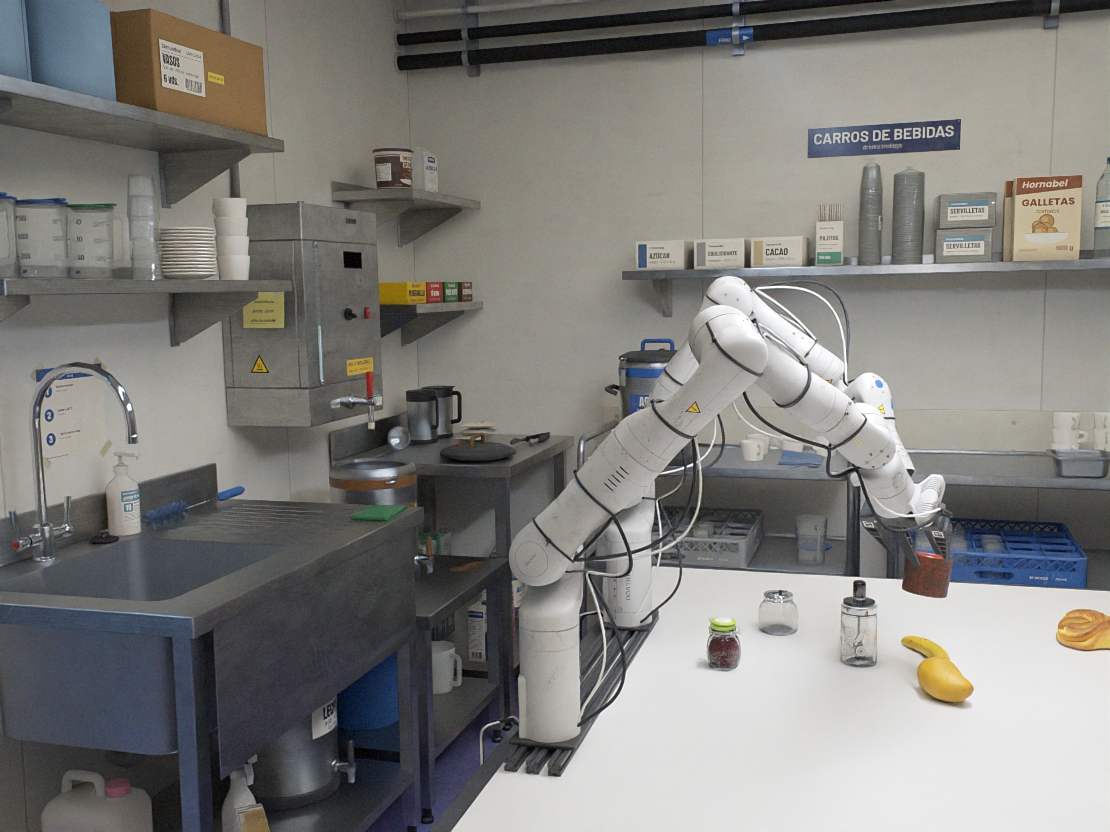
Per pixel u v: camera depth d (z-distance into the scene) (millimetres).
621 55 4046
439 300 3962
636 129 4063
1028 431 3782
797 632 2263
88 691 2144
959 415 3839
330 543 2518
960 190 3770
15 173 2425
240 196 3187
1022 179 3499
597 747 1718
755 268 3704
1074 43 3620
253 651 2163
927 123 3773
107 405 2709
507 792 1572
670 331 4117
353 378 3342
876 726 1784
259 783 2744
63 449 2570
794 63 3875
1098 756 1667
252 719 2166
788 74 3885
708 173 4006
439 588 3238
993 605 2432
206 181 2860
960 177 3765
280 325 3087
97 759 2706
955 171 3767
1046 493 3808
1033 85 3668
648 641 2221
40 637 2158
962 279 3802
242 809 1064
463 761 3473
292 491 3535
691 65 3978
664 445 1542
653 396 2146
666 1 3976
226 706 2081
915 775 1608
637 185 4087
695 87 3983
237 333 3138
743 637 2237
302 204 3042
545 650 1658
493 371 4341
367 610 2624
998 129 3714
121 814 2273
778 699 1903
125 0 2754
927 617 2352
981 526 3770
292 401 3113
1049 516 3814
